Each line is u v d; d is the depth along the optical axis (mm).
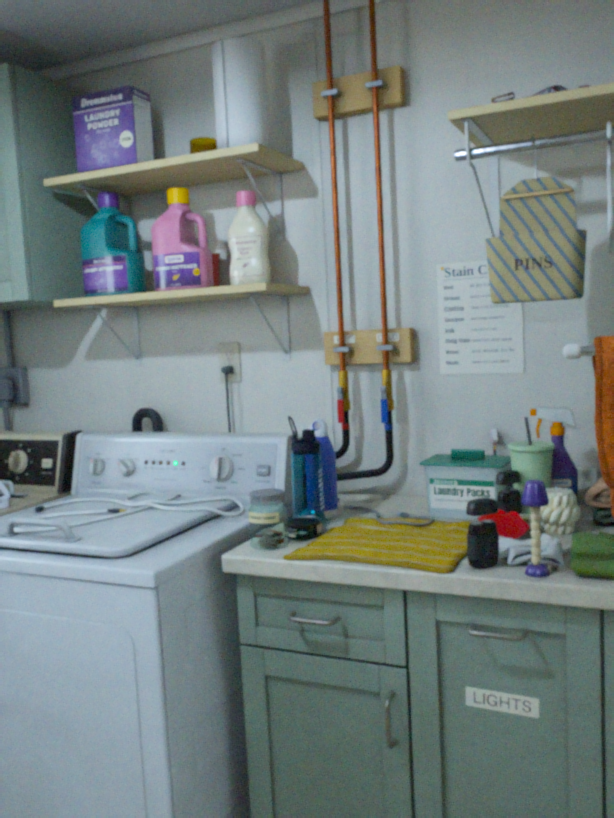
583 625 1294
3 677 1610
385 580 1409
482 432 1927
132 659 1459
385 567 1418
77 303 2089
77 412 2465
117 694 1484
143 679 1456
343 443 2015
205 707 1575
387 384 1944
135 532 1624
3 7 1923
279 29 2033
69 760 1557
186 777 1510
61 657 1535
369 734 1496
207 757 1578
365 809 1518
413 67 1897
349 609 1484
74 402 2466
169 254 2010
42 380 2512
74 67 2308
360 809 1523
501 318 1874
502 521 1560
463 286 1904
